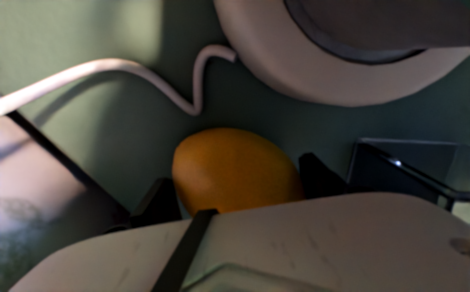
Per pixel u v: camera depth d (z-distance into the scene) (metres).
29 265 0.123
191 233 0.054
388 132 0.170
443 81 0.162
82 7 0.135
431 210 0.052
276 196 0.107
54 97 0.148
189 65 0.148
